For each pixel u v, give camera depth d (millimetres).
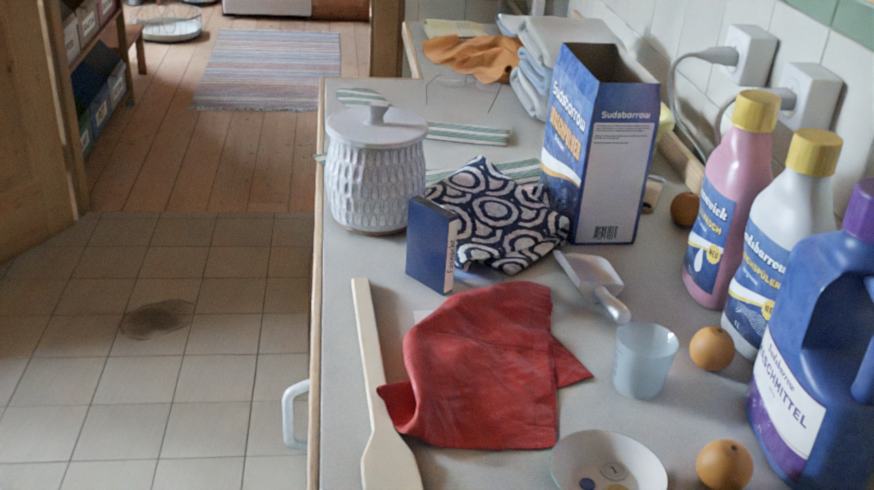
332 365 931
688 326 1039
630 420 881
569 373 941
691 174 1376
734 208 999
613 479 793
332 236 1180
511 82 1774
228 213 3115
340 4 5356
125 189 3232
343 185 1147
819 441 765
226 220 3068
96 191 3203
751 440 866
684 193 1253
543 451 834
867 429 746
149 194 3208
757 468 831
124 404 2192
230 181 3344
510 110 1653
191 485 1962
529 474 806
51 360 2323
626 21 1836
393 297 1056
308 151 3641
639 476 798
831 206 891
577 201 1162
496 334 981
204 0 5545
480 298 1021
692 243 1093
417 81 1769
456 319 989
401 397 869
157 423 2133
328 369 925
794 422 787
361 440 832
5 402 2167
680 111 1554
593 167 1137
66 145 2866
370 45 2833
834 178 1079
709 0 1435
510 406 883
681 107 1550
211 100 4078
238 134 3754
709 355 935
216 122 3860
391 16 2764
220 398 2229
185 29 5064
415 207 1046
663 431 870
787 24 1190
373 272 1104
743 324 979
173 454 2044
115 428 2109
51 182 2813
